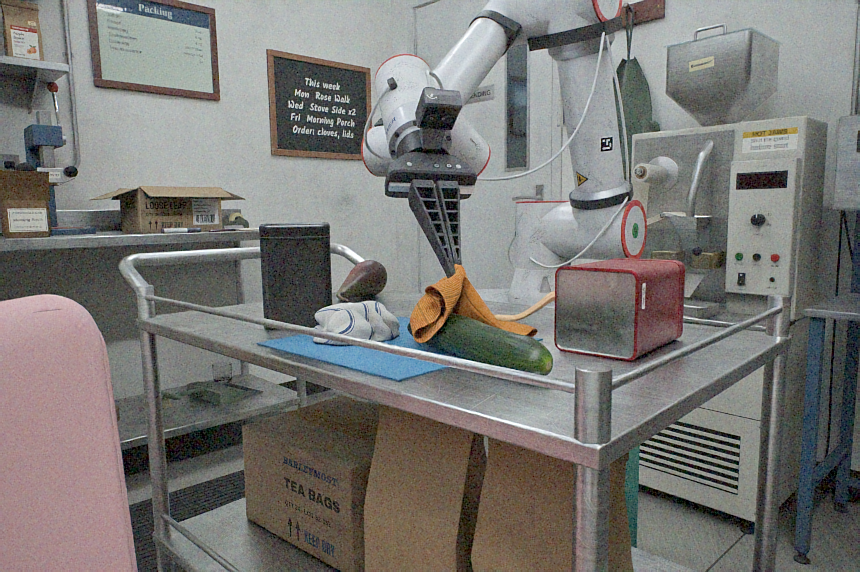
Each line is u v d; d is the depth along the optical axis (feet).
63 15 7.643
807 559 5.427
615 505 1.640
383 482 2.127
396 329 2.232
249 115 9.490
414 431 2.078
